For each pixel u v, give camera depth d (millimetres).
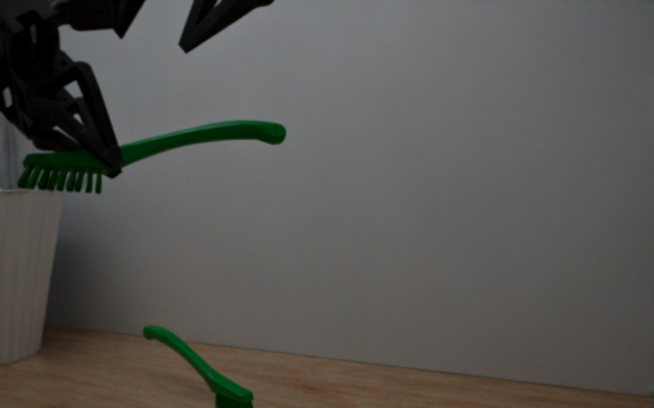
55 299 1060
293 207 784
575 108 599
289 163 784
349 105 734
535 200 623
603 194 589
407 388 633
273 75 792
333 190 751
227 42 831
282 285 798
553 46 608
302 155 773
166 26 891
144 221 933
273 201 800
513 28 628
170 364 770
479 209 654
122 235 961
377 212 720
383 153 712
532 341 630
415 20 685
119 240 965
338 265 751
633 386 581
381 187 716
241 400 569
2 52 390
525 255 630
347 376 685
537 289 625
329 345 763
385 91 708
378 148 716
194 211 876
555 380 619
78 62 399
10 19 348
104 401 636
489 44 642
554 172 612
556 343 617
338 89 741
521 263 633
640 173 571
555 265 615
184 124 880
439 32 670
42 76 384
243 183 826
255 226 818
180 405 612
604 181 588
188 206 882
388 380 663
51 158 395
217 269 857
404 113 696
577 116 598
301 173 775
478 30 647
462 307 669
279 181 794
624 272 582
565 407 558
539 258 623
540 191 620
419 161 689
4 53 389
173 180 896
